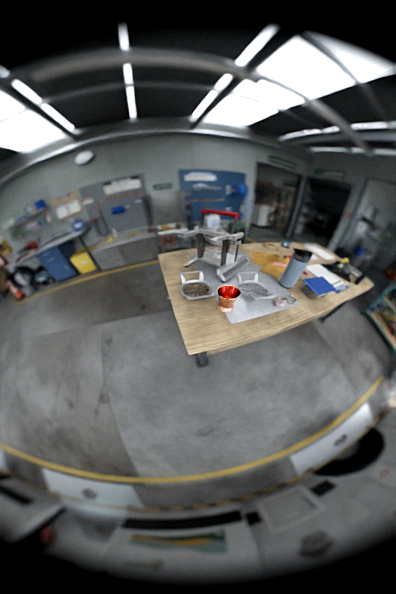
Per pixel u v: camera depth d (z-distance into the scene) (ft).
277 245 3.361
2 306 5.716
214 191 6.188
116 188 4.647
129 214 6.355
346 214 4.494
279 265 2.515
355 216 4.258
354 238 6.018
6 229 2.966
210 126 1.982
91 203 4.882
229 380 3.338
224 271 2.241
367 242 5.850
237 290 1.711
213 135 2.524
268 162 4.271
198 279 2.354
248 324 1.729
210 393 3.100
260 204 9.495
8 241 3.803
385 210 3.386
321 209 11.028
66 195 3.769
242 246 3.226
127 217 6.483
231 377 3.396
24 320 4.769
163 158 3.714
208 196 6.457
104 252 6.251
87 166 2.822
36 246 4.767
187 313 1.883
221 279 2.228
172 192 5.819
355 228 5.237
